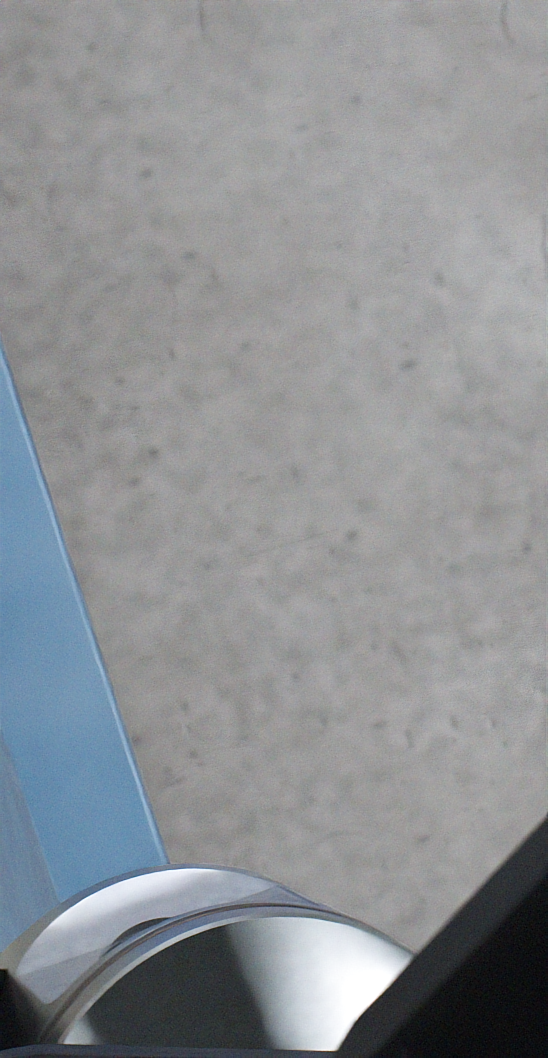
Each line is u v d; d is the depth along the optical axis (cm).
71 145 127.3
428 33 128.2
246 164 128.3
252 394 130.2
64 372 129.1
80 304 128.6
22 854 53.2
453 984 6.0
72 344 128.9
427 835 134.9
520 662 133.8
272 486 131.0
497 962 6.0
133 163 127.7
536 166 129.8
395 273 129.9
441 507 132.1
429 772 134.3
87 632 119.1
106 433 129.8
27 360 128.8
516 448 132.0
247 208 128.7
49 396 129.2
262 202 128.7
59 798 120.2
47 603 118.7
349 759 133.8
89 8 126.3
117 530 130.6
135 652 131.7
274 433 130.6
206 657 132.1
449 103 128.8
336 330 130.1
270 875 134.4
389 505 131.8
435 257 130.0
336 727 133.4
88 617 119.7
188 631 131.8
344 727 133.5
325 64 127.9
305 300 129.7
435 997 6.0
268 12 127.2
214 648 132.1
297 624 132.3
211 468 130.6
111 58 126.8
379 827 134.5
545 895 5.9
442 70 128.5
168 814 133.3
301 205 128.9
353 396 130.7
